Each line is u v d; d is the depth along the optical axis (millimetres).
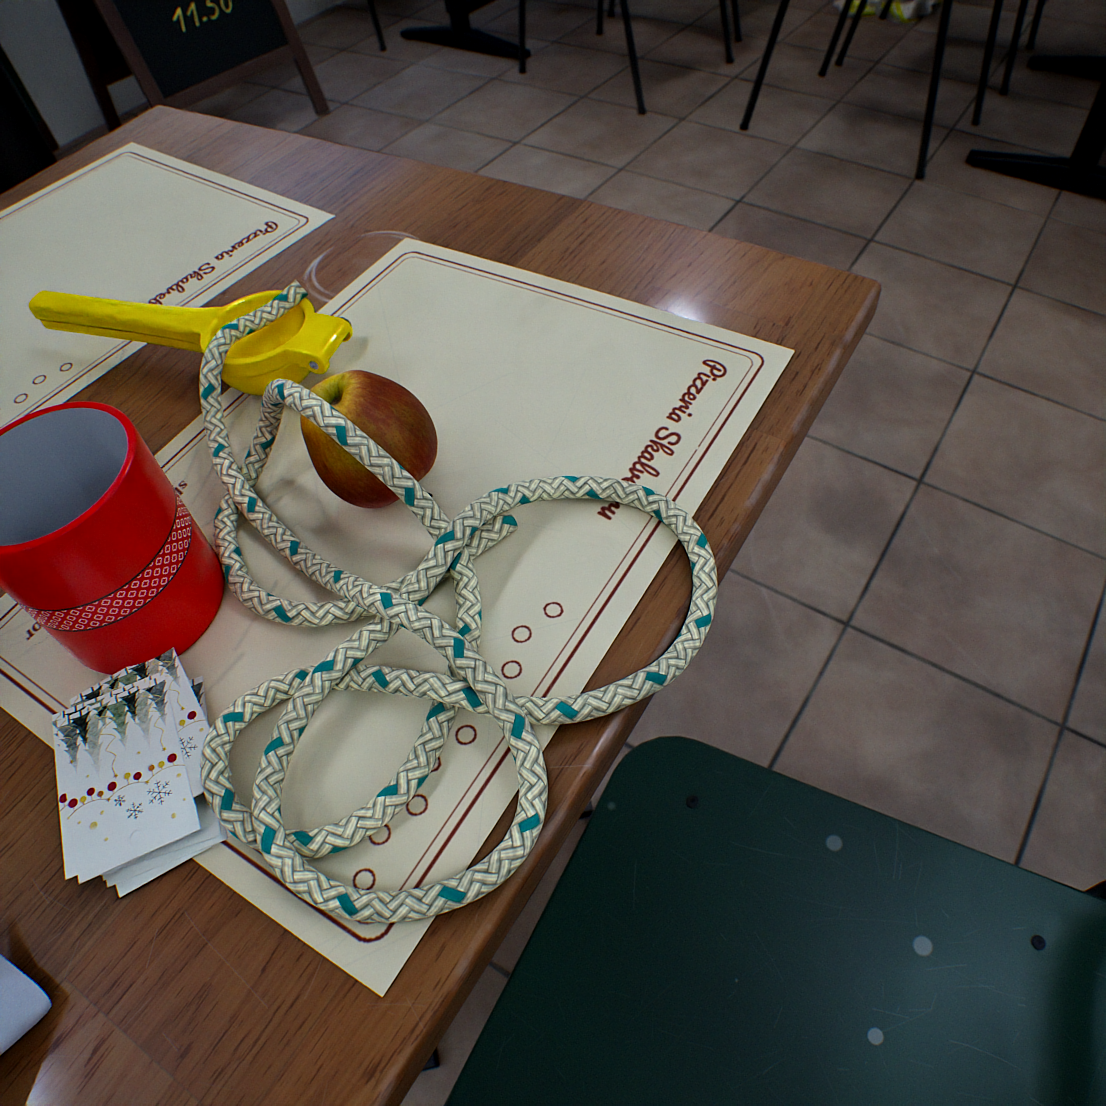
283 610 358
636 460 415
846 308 482
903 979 522
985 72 2031
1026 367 1536
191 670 355
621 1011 522
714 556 378
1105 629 1181
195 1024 268
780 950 539
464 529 354
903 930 541
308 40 2792
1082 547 1274
